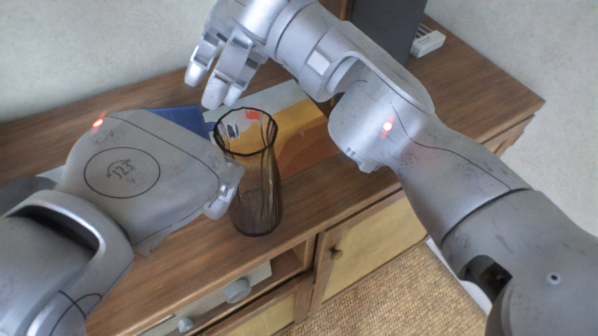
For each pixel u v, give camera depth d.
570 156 0.745
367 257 0.926
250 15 0.272
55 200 0.155
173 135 0.216
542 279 0.149
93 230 0.155
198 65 0.457
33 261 0.135
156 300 0.448
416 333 1.176
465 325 1.196
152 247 0.247
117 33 0.614
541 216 0.170
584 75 0.657
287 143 0.600
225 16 0.367
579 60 0.654
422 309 1.222
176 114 0.511
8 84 0.583
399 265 1.311
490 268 0.186
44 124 0.612
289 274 0.699
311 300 0.925
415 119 0.235
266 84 0.689
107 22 0.593
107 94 0.659
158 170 0.193
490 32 0.783
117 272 0.165
